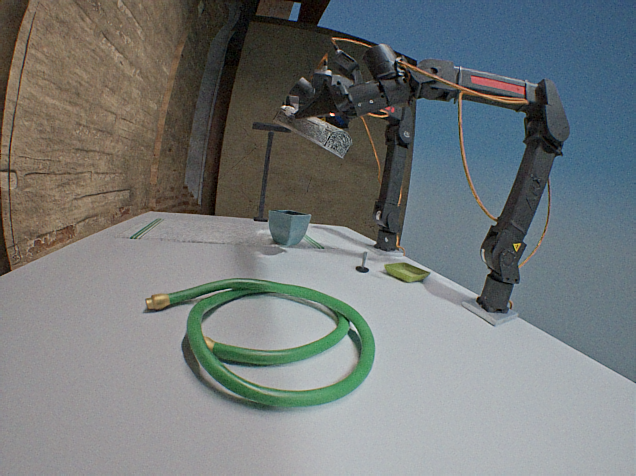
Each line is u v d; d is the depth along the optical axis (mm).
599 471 55
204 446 113
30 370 101
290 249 671
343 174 2257
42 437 64
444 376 209
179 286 349
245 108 1920
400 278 525
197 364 197
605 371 149
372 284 481
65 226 455
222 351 206
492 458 99
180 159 1849
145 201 1080
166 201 1629
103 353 163
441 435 133
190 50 1332
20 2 150
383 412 166
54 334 153
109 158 657
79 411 96
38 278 230
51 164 364
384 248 747
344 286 455
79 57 344
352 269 564
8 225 252
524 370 195
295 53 1884
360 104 369
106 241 477
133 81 666
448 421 147
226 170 2008
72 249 376
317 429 147
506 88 279
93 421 95
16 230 275
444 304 404
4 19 143
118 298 266
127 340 195
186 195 2113
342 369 225
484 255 368
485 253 363
